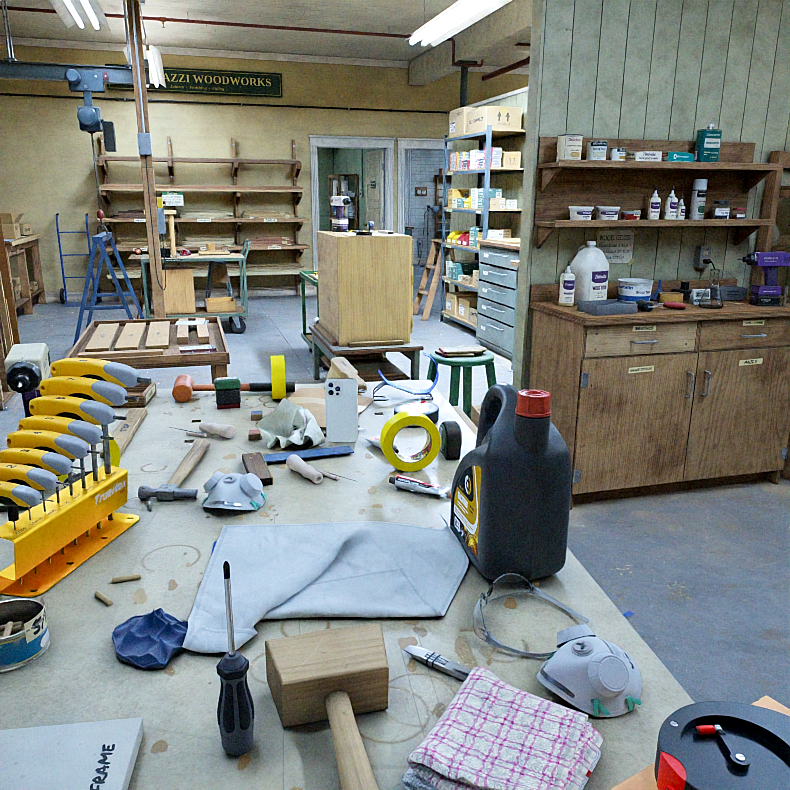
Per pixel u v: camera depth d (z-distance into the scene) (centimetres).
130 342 301.4
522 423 95.4
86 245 943.0
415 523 120.1
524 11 660.3
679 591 261.7
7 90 873.4
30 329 759.5
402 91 1002.5
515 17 678.3
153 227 590.4
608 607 95.9
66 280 947.5
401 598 97.1
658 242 361.5
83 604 95.9
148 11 734.1
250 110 954.7
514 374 367.7
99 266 680.2
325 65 965.7
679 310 323.2
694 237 366.5
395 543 112.6
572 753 66.3
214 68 929.5
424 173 1473.2
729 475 347.4
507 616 93.7
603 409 317.1
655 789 51.5
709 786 47.9
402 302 480.6
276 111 963.9
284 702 72.6
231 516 122.3
